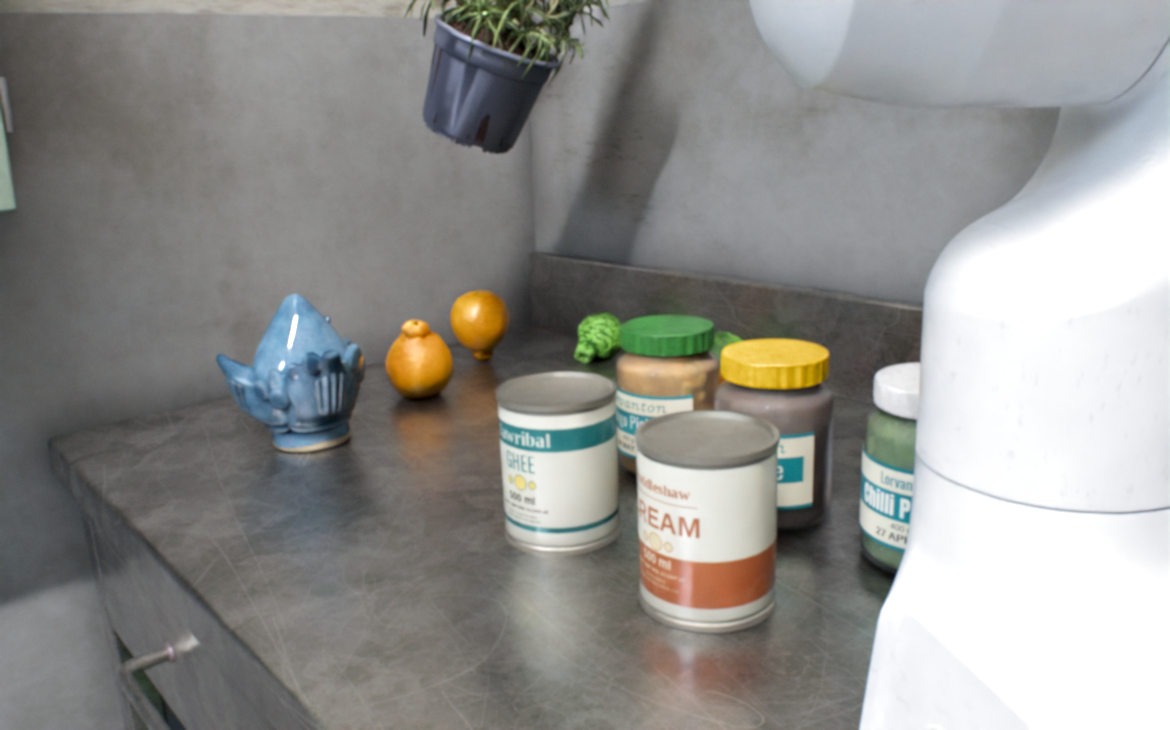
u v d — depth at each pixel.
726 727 0.443
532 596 0.571
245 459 0.826
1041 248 0.323
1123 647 0.315
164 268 0.974
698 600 0.520
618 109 1.125
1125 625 0.319
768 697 0.464
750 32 0.958
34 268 0.891
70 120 0.889
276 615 0.559
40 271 0.895
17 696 0.943
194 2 0.947
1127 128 0.332
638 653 0.507
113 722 1.016
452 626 0.541
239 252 1.025
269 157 1.029
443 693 0.477
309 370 0.790
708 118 1.023
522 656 0.508
